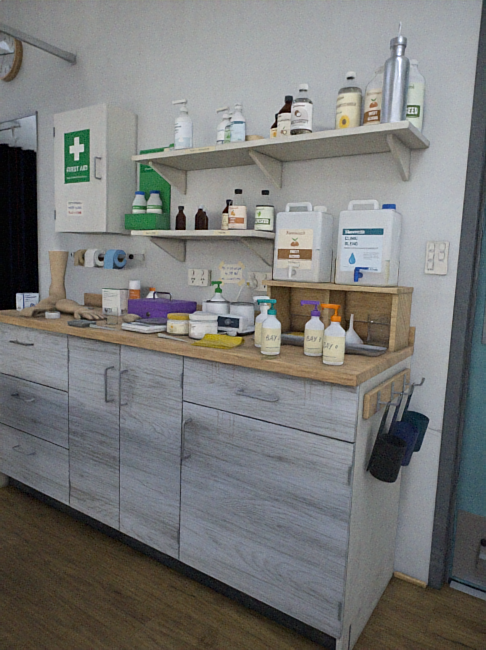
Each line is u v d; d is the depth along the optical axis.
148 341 1.645
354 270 1.560
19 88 2.917
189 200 2.253
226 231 1.811
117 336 1.730
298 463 1.383
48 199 2.851
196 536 1.632
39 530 2.036
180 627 1.529
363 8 1.730
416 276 1.707
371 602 1.603
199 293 2.267
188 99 2.206
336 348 1.329
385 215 1.532
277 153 1.811
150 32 2.300
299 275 1.720
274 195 1.999
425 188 1.665
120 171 2.335
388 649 1.473
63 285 2.432
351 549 1.359
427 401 1.722
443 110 1.612
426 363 1.713
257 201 2.047
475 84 1.547
